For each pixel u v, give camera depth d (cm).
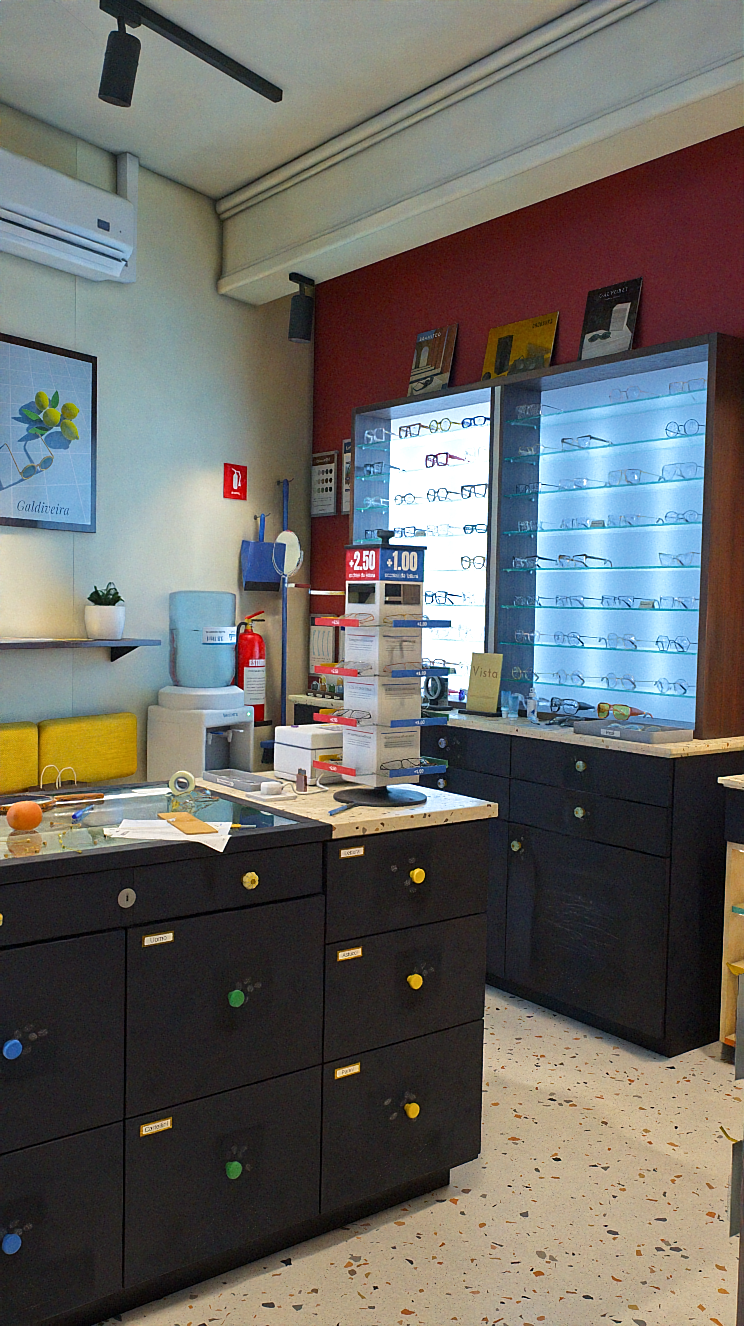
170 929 202.0
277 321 513.4
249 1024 213.3
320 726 280.3
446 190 363.0
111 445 435.0
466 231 451.1
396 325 487.1
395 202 386.1
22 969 185.7
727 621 343.8
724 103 291.1
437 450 461.8
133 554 447.1
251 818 238.6
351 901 226.5
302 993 220.4
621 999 336.9
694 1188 257.4
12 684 402.1
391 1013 234.5
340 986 226.0
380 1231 237.1
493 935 380.3
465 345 452.6
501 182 348.5
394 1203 247.1
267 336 508.1
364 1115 231.6
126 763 438.2
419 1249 230.7
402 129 383.9
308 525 539.4
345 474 515.1
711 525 336.3
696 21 290.3
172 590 466.0
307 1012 221.4
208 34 337.1
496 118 348.6
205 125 401.7
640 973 331.1
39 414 403.5
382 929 231.8
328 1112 225.9
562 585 408.6
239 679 487.1
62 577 418.4
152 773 451.3
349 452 512.4
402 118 380.9
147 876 198.6
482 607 442.1
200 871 205.0
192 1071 206.3
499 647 409.5
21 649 404.6
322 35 336.3
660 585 374.0
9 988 184.5
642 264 382.1
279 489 520.2
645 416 377.8
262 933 214.0
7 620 399.0
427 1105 242.1
